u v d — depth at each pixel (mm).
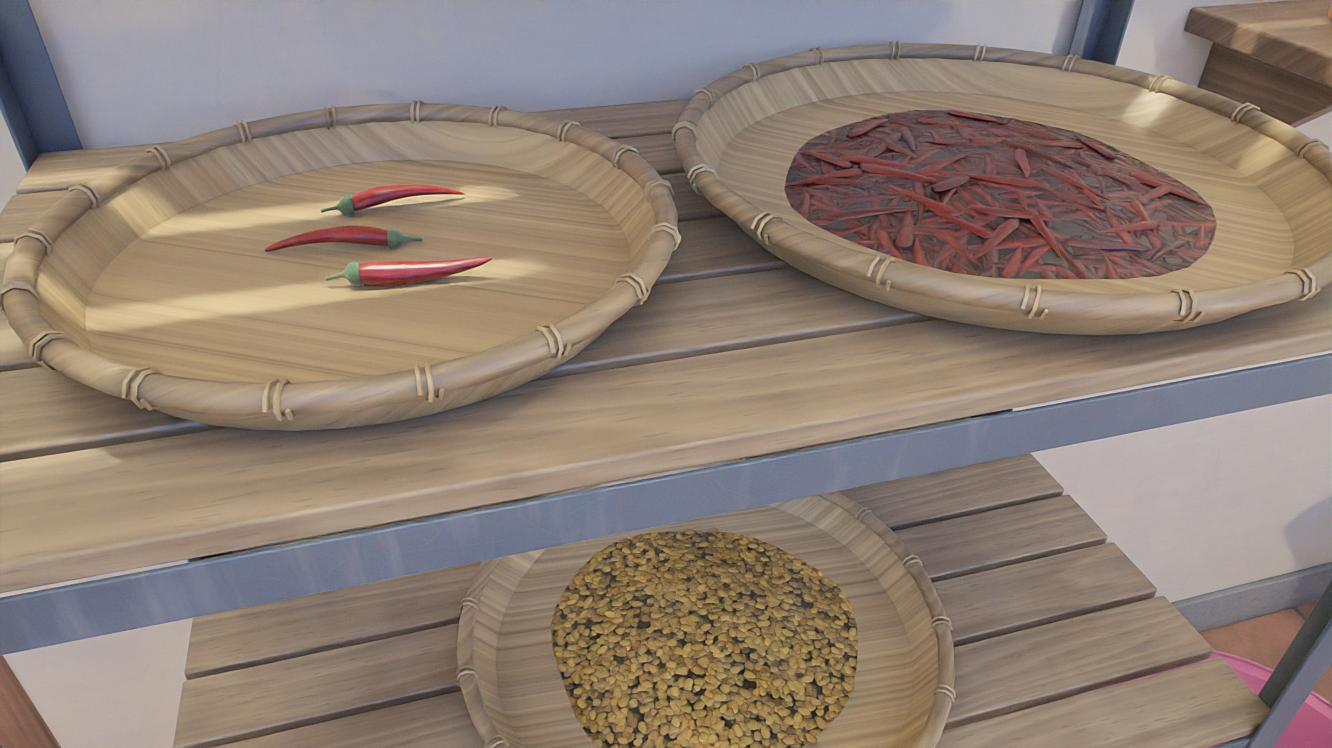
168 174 549
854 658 782
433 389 367
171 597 356
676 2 716
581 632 796
